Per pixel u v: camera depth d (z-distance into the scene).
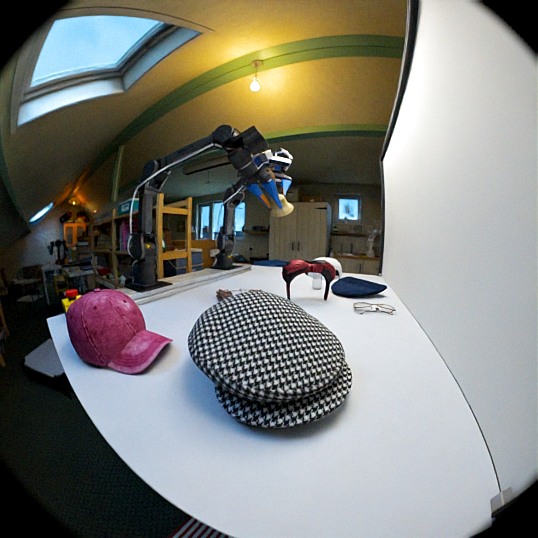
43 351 0.770
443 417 0.136
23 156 0.392
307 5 0.288
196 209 4.610
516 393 0.058
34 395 0.439
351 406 0.200
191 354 0.216
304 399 0.185
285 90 1.191
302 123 1.482
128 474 0.383
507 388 0.076
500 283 0.137
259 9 0.316
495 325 0.135
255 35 0.574
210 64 0.862
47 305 1.928
